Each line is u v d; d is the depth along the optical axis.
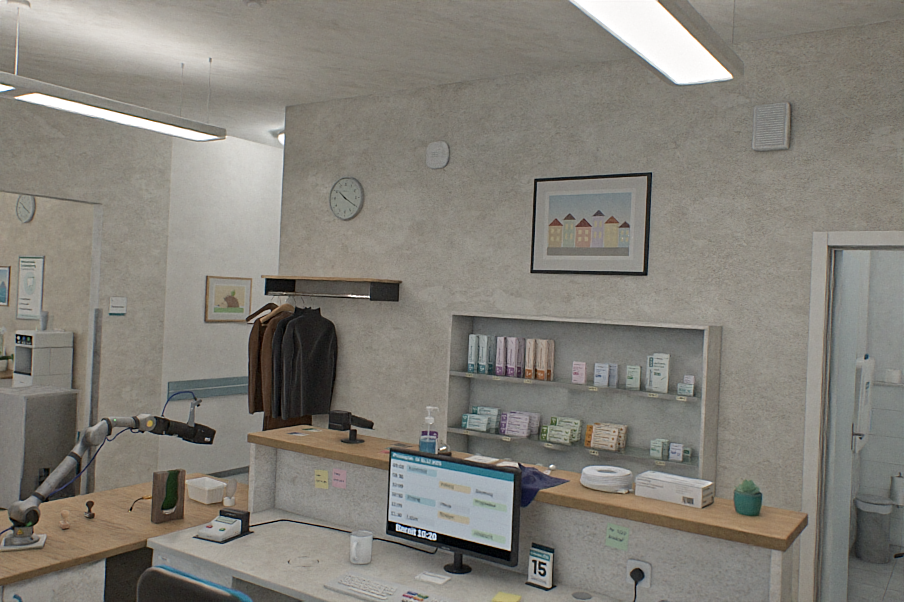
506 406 4.633
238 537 3.020
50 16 4.030
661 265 4.147
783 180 3.821
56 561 2.694
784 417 3.790
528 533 2.763
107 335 6.057
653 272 4.170
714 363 3.865
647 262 4.176
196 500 3.521
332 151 5.480
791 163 3.803
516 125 4.661
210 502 3.483
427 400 4.969
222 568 2.727
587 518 2.640
